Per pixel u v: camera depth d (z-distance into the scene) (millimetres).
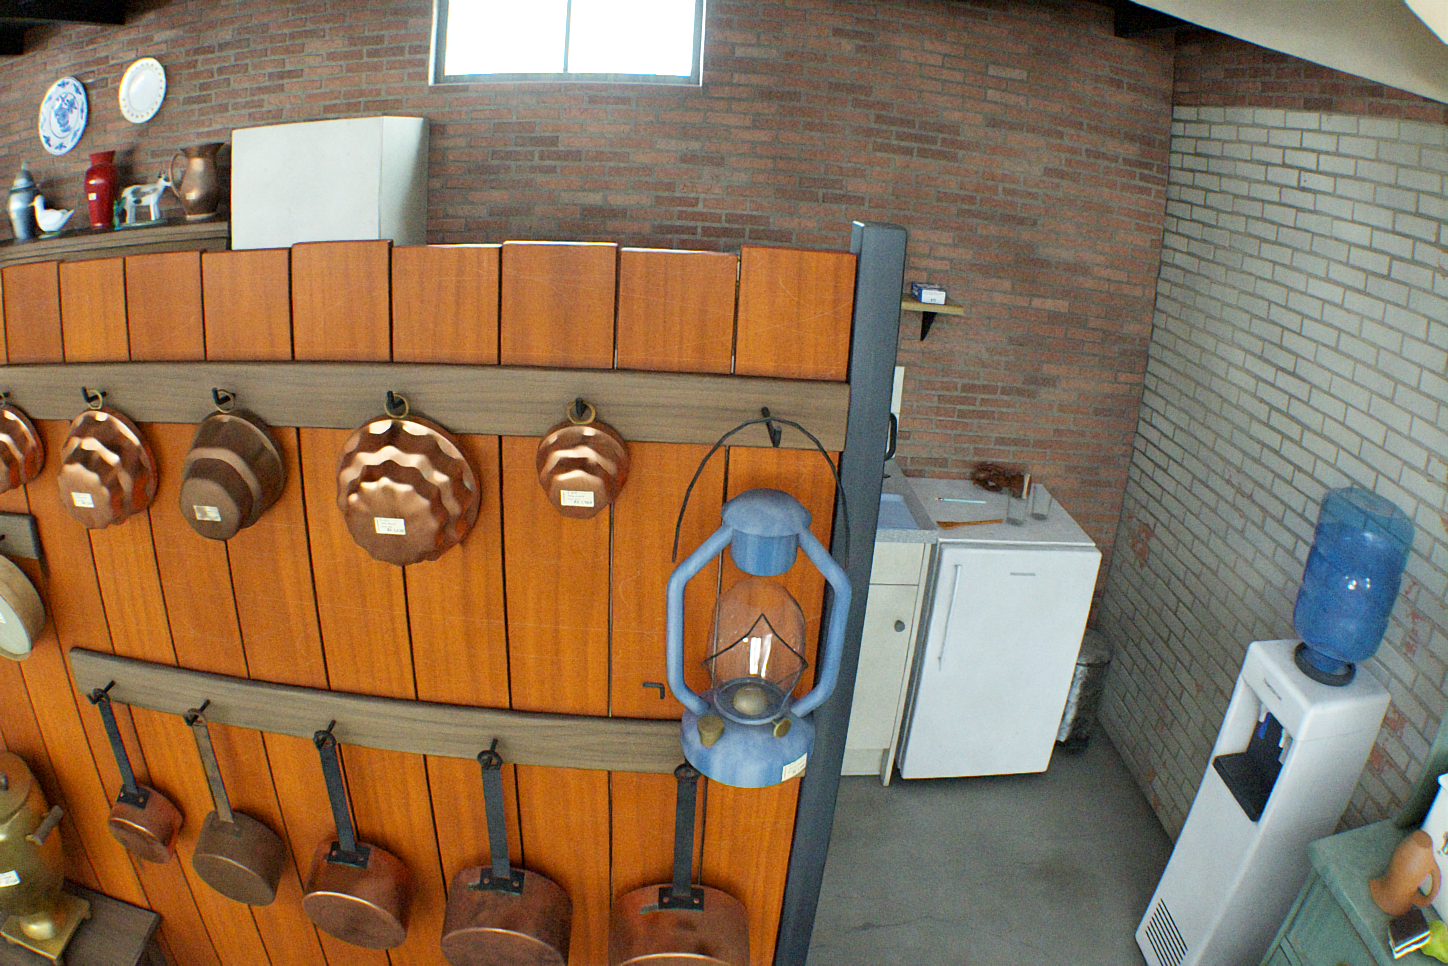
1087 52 2648
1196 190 2588
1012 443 3103
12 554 983
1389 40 304
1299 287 2039
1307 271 1997
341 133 2230
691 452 980
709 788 1128
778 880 1187
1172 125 2709
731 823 1149
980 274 2907
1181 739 2586
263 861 1078
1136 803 2747
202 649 1055
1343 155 1768
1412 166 1484
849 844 2616
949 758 2838
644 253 910
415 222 2672
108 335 912
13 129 2557
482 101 2687
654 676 1070
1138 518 3047
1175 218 2754
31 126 2566
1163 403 2880
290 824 1152
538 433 947
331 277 906
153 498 983
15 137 2569
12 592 929
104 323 907
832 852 2581
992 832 2656
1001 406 3059
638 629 1049
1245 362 2344
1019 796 2823
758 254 913
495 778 1045
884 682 2752
